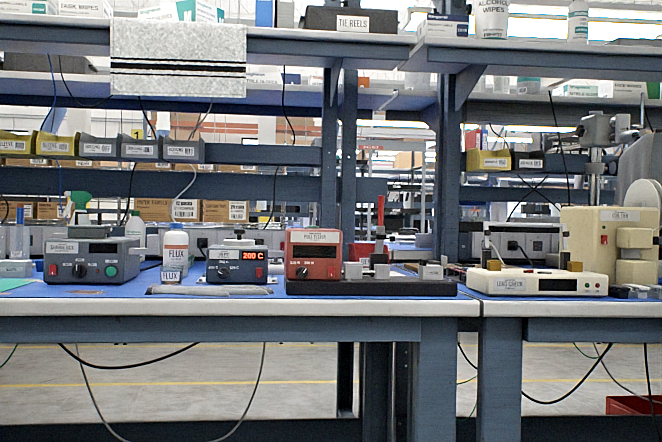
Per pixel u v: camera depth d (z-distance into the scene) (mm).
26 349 4654
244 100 2469
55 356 4451
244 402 3463
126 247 1417
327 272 1301
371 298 1272
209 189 2223
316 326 1283
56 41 1730
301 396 3596
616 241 1524
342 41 1813
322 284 1295
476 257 2191
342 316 1289
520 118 2401
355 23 1864
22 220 1751
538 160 2085
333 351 4776
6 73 2148
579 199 2375
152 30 1729
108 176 2184
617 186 1900
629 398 3058
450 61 1852
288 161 2132
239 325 1266
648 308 1321
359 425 2305
